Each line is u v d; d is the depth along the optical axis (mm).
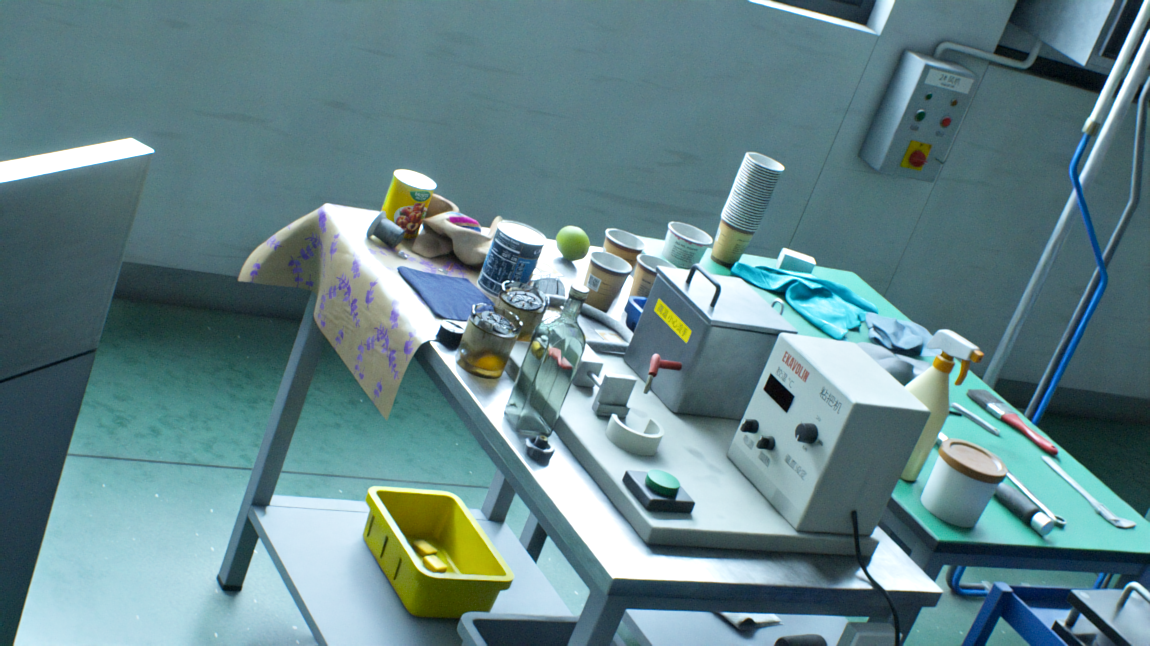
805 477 2733
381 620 3336
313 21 4480
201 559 3684
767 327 2971
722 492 2774
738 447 2873
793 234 5475
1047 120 5700
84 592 3439
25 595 2423
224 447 4126
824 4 5206
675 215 5250
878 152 5356
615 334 3282
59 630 3306
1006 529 3059
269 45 4460
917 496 3053
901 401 2732
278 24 4444
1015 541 3027
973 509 2987
